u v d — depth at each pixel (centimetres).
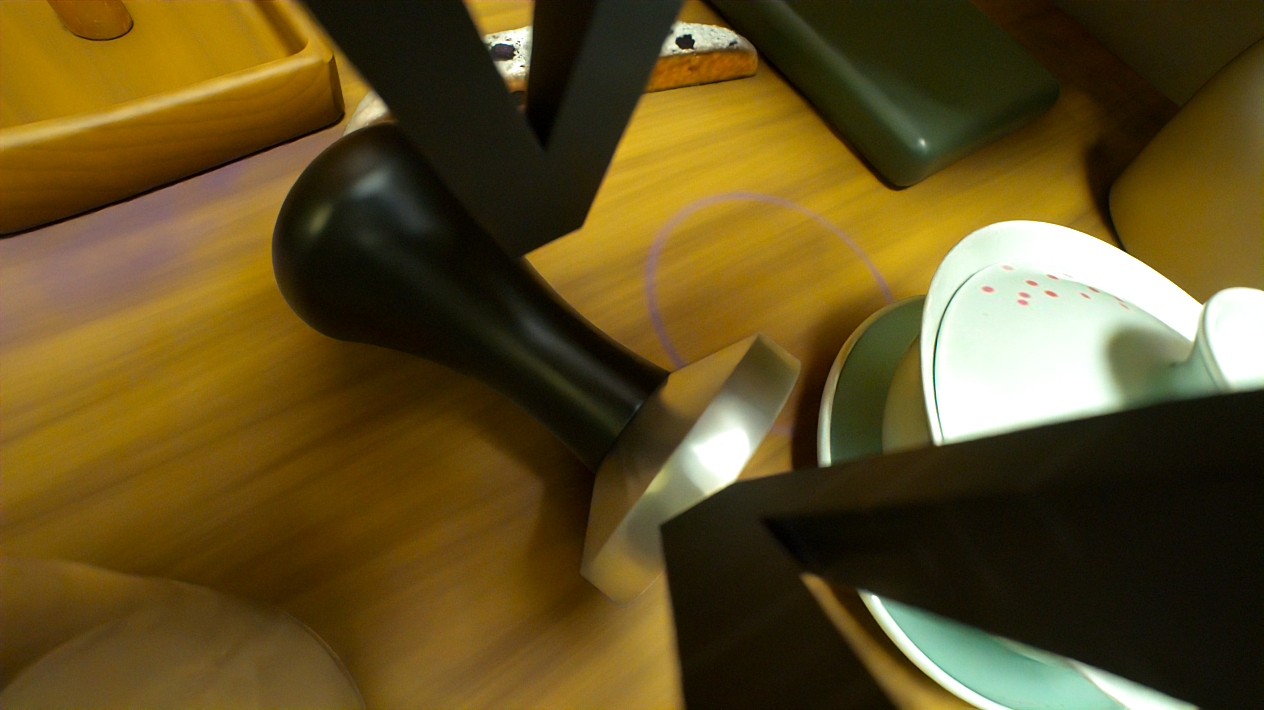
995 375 9.9
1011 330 10.3
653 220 16.0
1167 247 19.1
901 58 18.9
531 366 9.8
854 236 17.5
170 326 11.8
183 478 10.6
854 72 18.0
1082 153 23.3
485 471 12.0
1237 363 9.0
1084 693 11.5
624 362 9.9
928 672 10.7
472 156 5.3
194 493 10.5
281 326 12.4
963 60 20.0
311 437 11.5
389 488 11.4
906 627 11.3
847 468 5.2
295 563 10.4
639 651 11.1
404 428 12.0
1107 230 21.2
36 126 10.8
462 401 12.6
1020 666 11.7
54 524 9.8
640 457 8.5
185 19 14.7
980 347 10.3
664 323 14.6
